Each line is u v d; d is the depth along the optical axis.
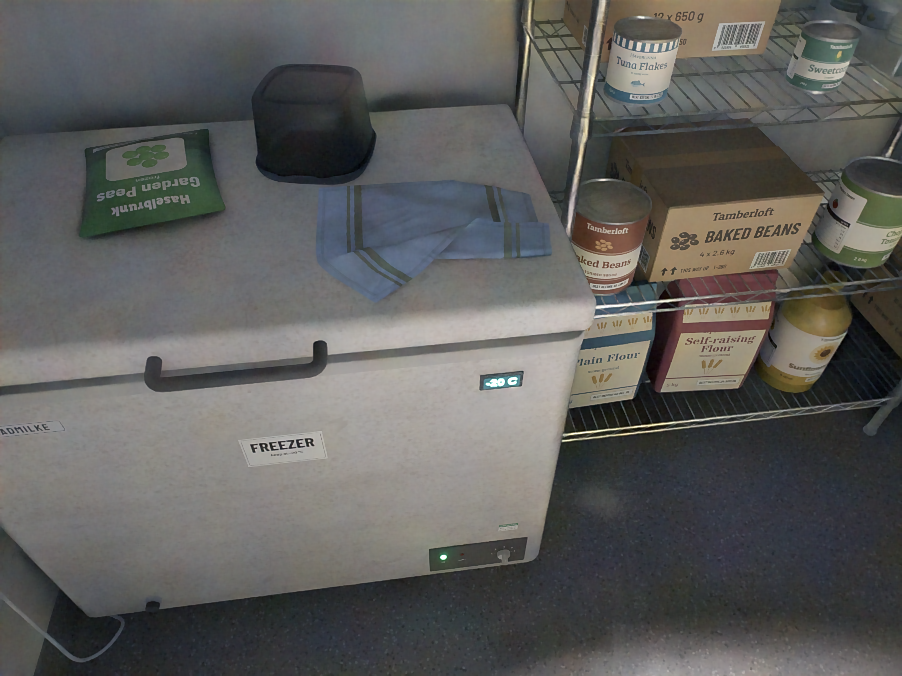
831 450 1.739
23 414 0.914
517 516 1.301
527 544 1.392
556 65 1.393
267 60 1.307
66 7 1.196
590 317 0.922
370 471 1.124
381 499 1.191
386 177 1.132
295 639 1.398
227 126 1.267
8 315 0.885
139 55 1.270
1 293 0.917
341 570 1.365
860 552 1.534
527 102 1.444
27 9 1.190
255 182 1.122
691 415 1.825
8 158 1.183
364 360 0.928
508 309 0.896
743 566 1.510
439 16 1.292
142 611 1.442
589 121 0.999
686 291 1.482
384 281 0.931
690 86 1.468
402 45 1.322
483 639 1.396
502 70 1.386
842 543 1.550
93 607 1.337
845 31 1.025
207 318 0.879
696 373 1.615
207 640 1.397
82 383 0.897
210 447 1.020
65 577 1.239
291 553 1.287
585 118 0.994
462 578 1.492
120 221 0.997
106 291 0.919
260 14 1.246
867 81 1.518
